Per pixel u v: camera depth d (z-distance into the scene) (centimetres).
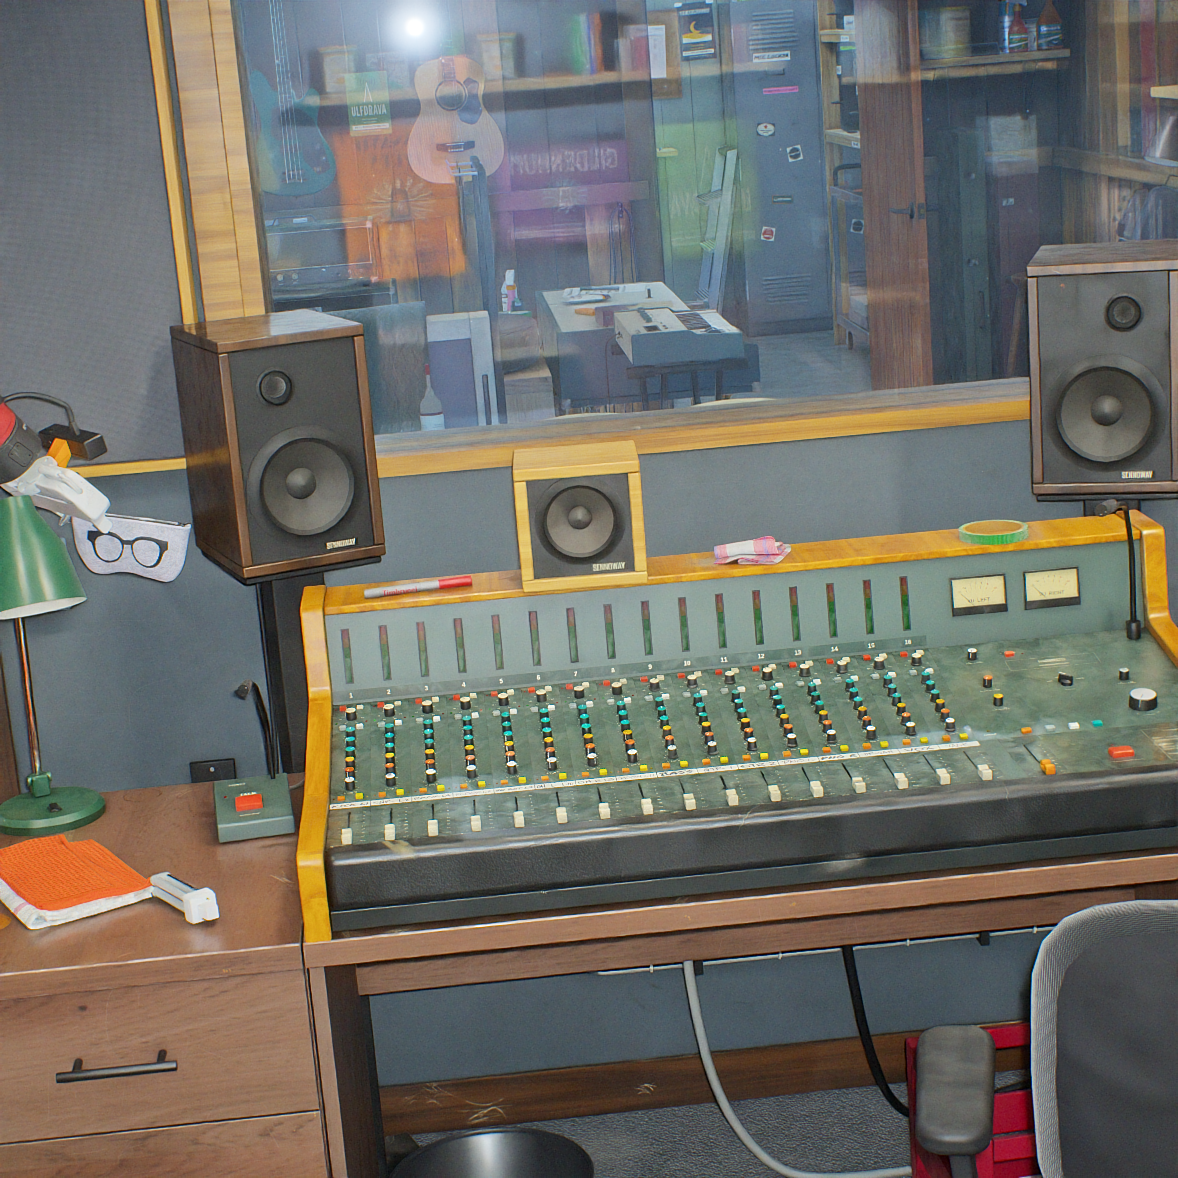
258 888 275.6
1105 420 324.1
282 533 315.4
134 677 351.4
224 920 266.4
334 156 920.3
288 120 911.4
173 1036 261.8
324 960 258.4
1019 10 911.5
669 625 302.7
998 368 924.6
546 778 277.8
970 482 354.7
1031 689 292.0
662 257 951.9
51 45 323.2
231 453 309.6
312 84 920.1
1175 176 774.0
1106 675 294.3
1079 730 281.0
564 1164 305.0
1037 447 325.4
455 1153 307.9
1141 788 261.4
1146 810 262.1
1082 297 319.2
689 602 302.5
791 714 289.7
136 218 329.8
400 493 347.9
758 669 301.7
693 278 1286.7
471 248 940.5
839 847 260.2
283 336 309.6
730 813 259.3
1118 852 265.5
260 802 295.2
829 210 1181.7
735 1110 372.5
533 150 933.3
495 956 324.2
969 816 260.5
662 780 274.8
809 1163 353.6
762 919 261.5
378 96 923.0
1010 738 280.1
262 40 914.5
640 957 326.0
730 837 258.8
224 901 272.3
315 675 298.8
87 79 324.7
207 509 326.3
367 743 289.6
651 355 608.0
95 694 351.6
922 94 940.3
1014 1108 334.7
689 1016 372.1
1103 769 266.5
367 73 920.5
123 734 353.4
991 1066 231.8
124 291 332.1
